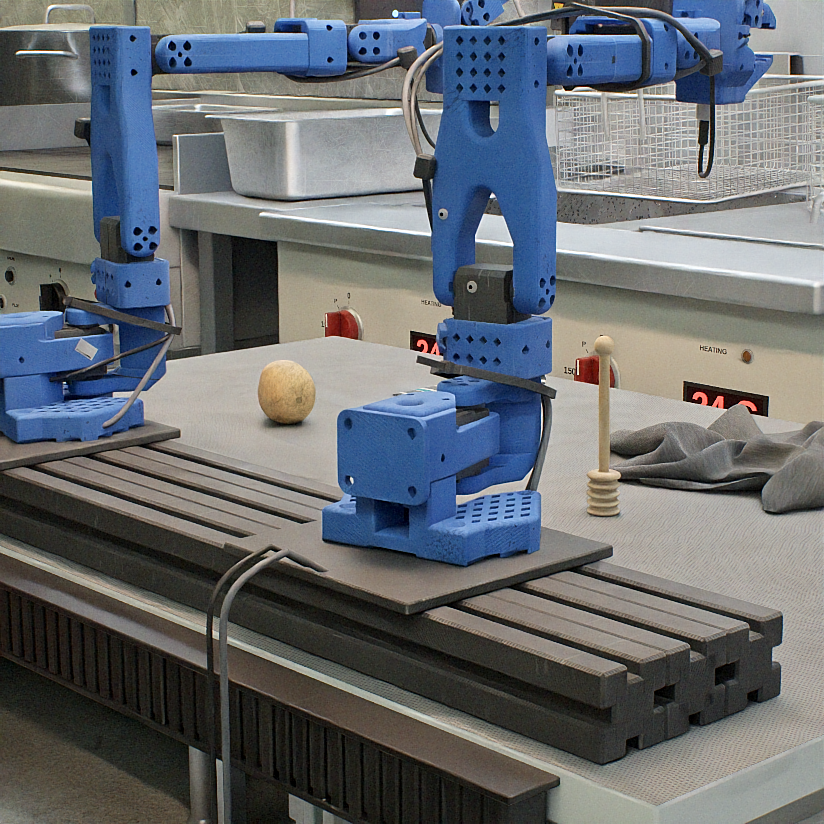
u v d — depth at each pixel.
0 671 3.331
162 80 3.764
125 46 1.149
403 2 1.295
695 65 1.055
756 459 1.228
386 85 3.244
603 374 1.134
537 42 0.916
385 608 0.853
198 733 0.913
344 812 0.827
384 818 0.812
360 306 2.098
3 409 1.159
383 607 0.842
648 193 2.292
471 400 0.929
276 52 1.198
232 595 0.844
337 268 2.120
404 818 0.802
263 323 2.517
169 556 0.993
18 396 1.158
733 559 1.055
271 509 1.016
